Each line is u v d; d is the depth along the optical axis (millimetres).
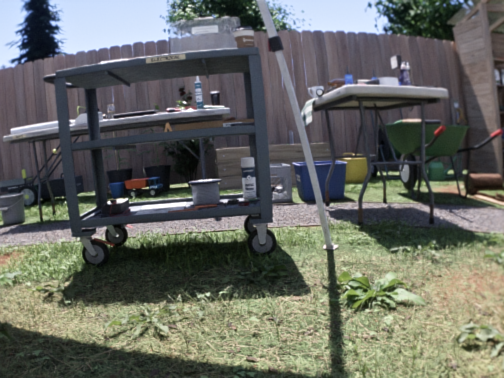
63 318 1355
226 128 1707
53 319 1339
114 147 1766
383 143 4573
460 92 4585
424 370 829
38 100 5052
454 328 985
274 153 4293
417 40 4488
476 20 3708
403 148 3129
